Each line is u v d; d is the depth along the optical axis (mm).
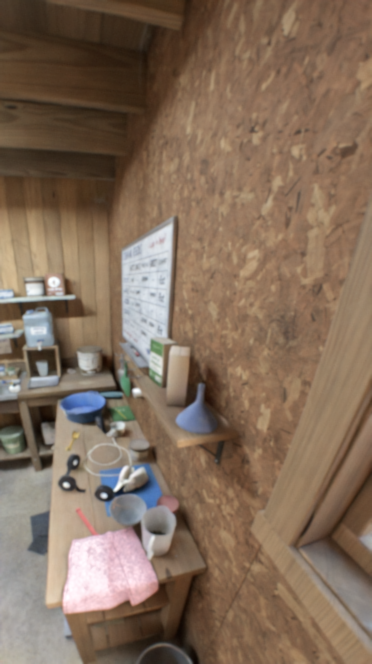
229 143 482
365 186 264
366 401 289
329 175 302
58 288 2056
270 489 494
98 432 1579
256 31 369
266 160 398
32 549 1625
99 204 1966
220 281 593
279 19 326
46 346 2154
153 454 1389
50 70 796
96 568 782
